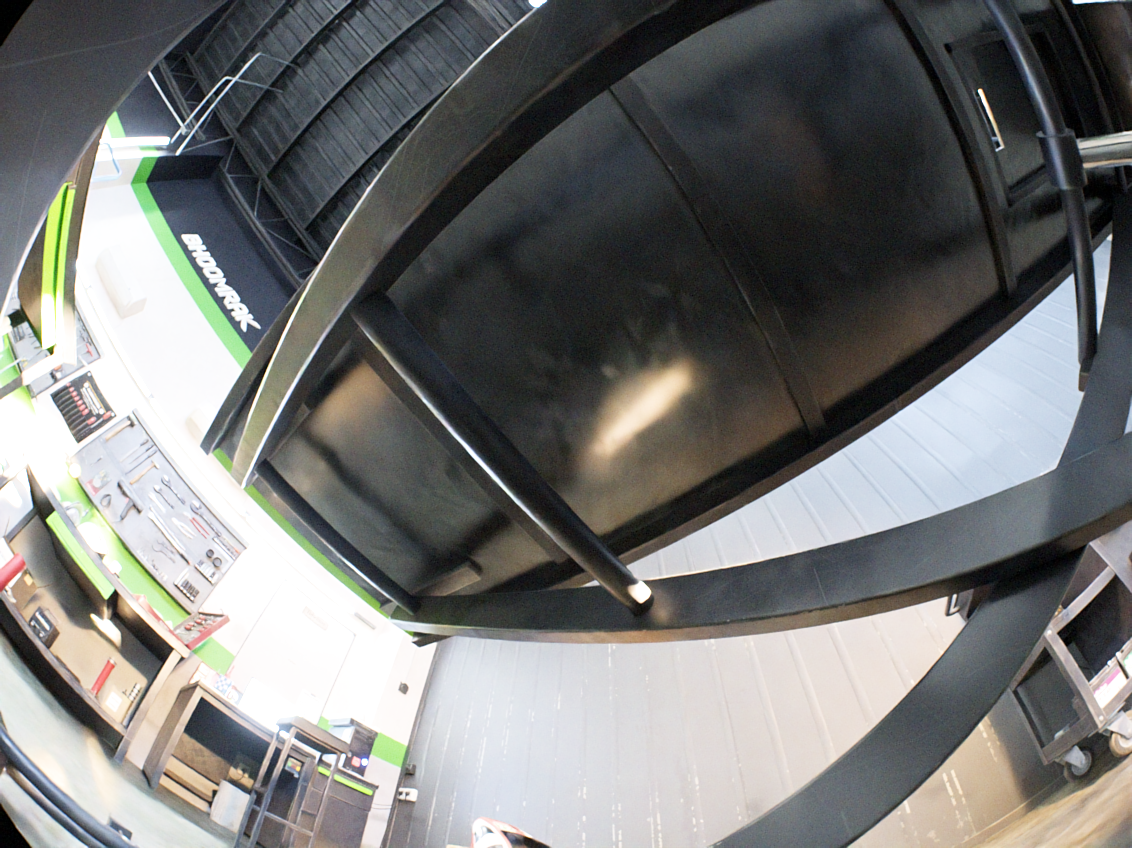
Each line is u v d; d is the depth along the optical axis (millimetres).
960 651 210
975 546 229
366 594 801
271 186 4377
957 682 194
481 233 476
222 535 2423
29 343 1048
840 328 523
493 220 468
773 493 2509
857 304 506
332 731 2058
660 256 489
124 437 1867
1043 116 151
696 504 651
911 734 190
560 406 586
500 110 145
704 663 1869
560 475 640
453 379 306
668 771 1470
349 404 585
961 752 773
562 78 133
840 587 295
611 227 473
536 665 2518
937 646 1170
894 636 1347
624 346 544
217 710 1395
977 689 177
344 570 767
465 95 143
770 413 588
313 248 5094
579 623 451
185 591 1876
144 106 2254
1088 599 491
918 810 712
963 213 422
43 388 1176
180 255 2866
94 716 747
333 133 4300
